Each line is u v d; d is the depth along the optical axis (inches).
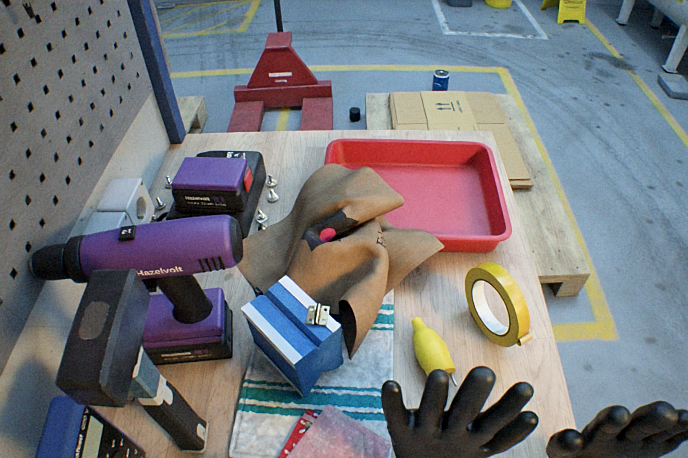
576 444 13.40
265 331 20.56
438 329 24.70
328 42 125.65
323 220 26.98
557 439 13.88
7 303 17.07
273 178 33.74
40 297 20.47
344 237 25.25
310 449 20.09
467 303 25.77
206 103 105.82
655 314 62.11
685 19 102.32
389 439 20.47
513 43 124.21
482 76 110.66
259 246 28.97
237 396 22.35
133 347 13.72
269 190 31.53
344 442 20.29
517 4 146.43
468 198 31.42
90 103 23.54
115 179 27.69
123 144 29.20
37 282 19.16
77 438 14.47
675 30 136.44
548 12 142.12
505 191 32.02
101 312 13.10
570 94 104.92
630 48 124.53
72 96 21.81
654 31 134.86
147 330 21.89
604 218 76.27
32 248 18.88
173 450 20.32
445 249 28.04
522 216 69.65
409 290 26.57
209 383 22.85
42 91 19.28
